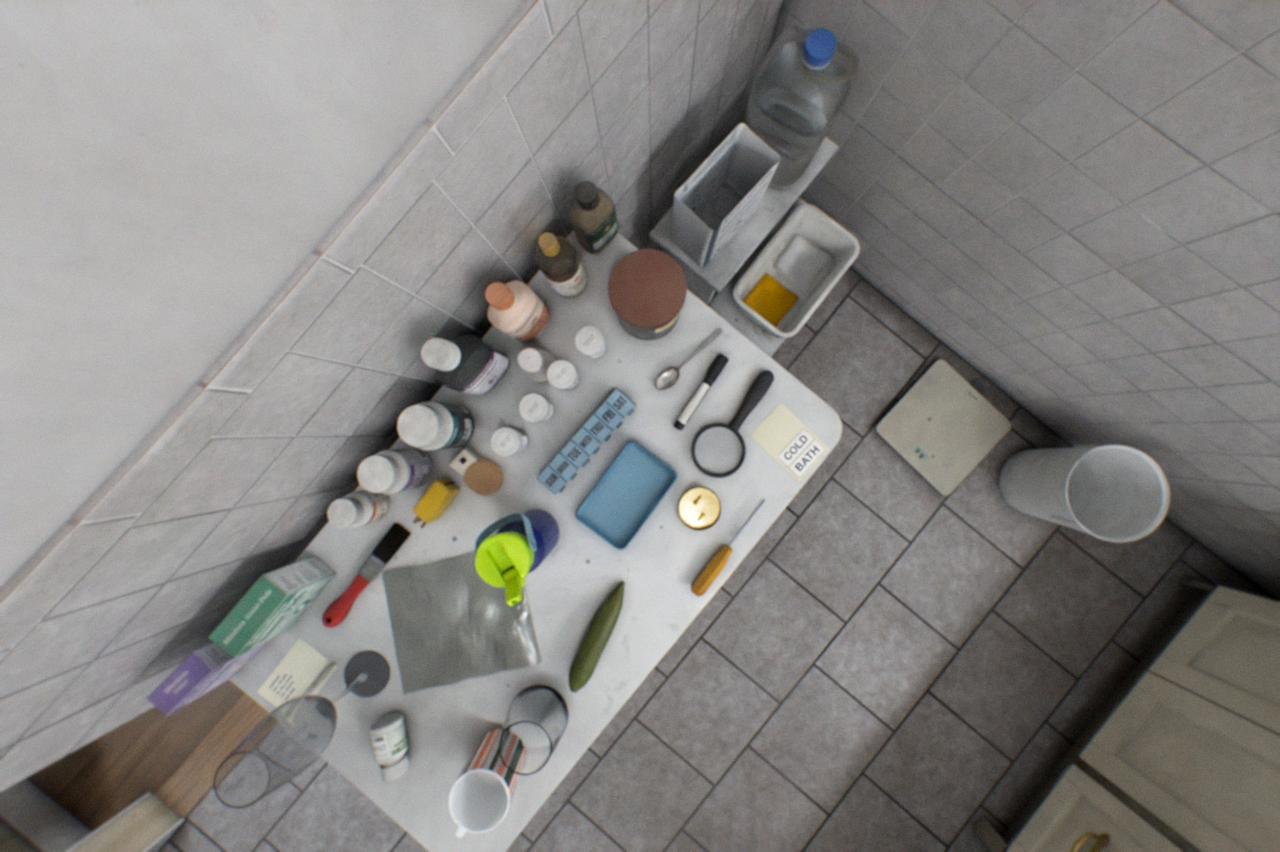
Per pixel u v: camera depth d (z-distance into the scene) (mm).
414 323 644
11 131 257
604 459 790
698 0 681
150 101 289
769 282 1276
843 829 1487
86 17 251
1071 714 1495
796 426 789
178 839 1498
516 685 778
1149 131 724
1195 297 882
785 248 1286
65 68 257
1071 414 1390
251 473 577
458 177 523
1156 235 835
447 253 599
